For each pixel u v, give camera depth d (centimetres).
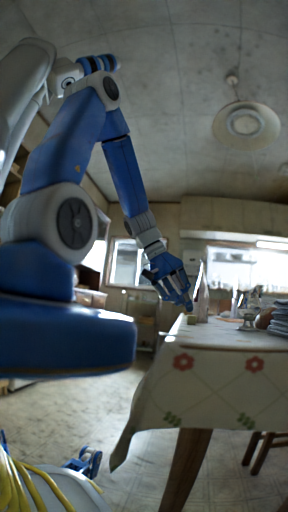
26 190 26.5
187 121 164.4
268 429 17.9
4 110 19.4
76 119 27.3
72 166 26.9
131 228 54.8
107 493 47.1
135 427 23.3
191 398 23.6
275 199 263.1
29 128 153.6
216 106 138.5
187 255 302.8
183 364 24.9
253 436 63.4
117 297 330.3
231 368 23.3
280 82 90.9
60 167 25.1
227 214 276.8
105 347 20.8
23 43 18.4
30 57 19.7
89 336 19.8
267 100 113.9
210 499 42.4
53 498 24.1
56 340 17.7
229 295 291.0
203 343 26.7
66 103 30.4
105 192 329.5
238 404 21.0
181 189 293.6
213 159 213.6
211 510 36.1
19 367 15.3
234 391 22.0
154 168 251.3
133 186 49.0
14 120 24.3
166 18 65.1
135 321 312.0
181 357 25.2
